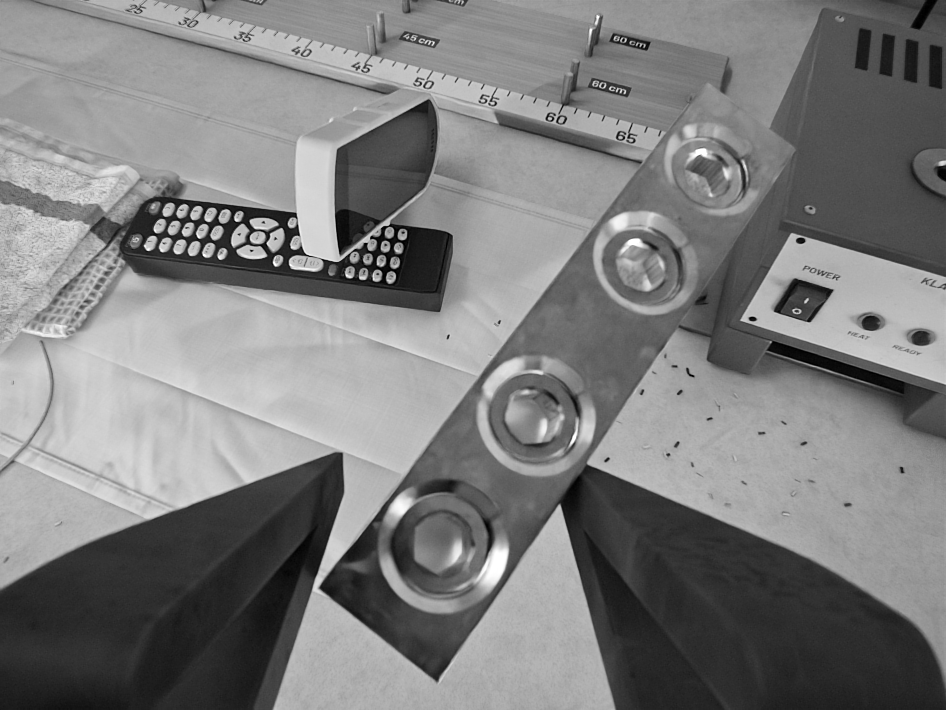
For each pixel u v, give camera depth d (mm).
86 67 526
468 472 124
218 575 83
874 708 66
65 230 394
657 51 527
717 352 374
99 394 371
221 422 363
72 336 391
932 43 360
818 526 338
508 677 299
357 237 378
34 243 393
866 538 335
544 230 440
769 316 337
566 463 128
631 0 586
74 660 66
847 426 368
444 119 498
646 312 138
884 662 68
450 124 495
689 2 586
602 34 538
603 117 483
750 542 94
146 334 393
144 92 510
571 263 138
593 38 508
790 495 346
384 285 387
